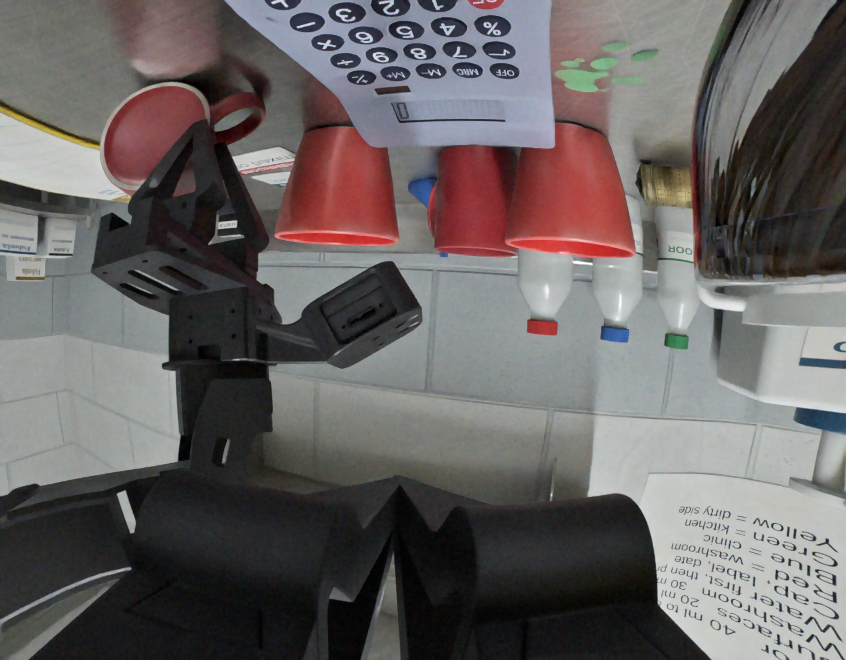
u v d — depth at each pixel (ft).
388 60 0.596
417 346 2.280
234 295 0.643
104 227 0.470
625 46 0.486
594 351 1.956
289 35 0.510
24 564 0.365
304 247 2.398
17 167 1.073
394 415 2.361
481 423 2.194
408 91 0.728
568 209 0.853
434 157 1.342
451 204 1.224
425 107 0.773
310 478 2.598
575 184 0.846
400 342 2.311
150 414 3.121
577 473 2.026
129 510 3.504
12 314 3.051
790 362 1.147
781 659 1.693
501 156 1.170
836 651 1.633
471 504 0.227
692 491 1.750
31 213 2.325
